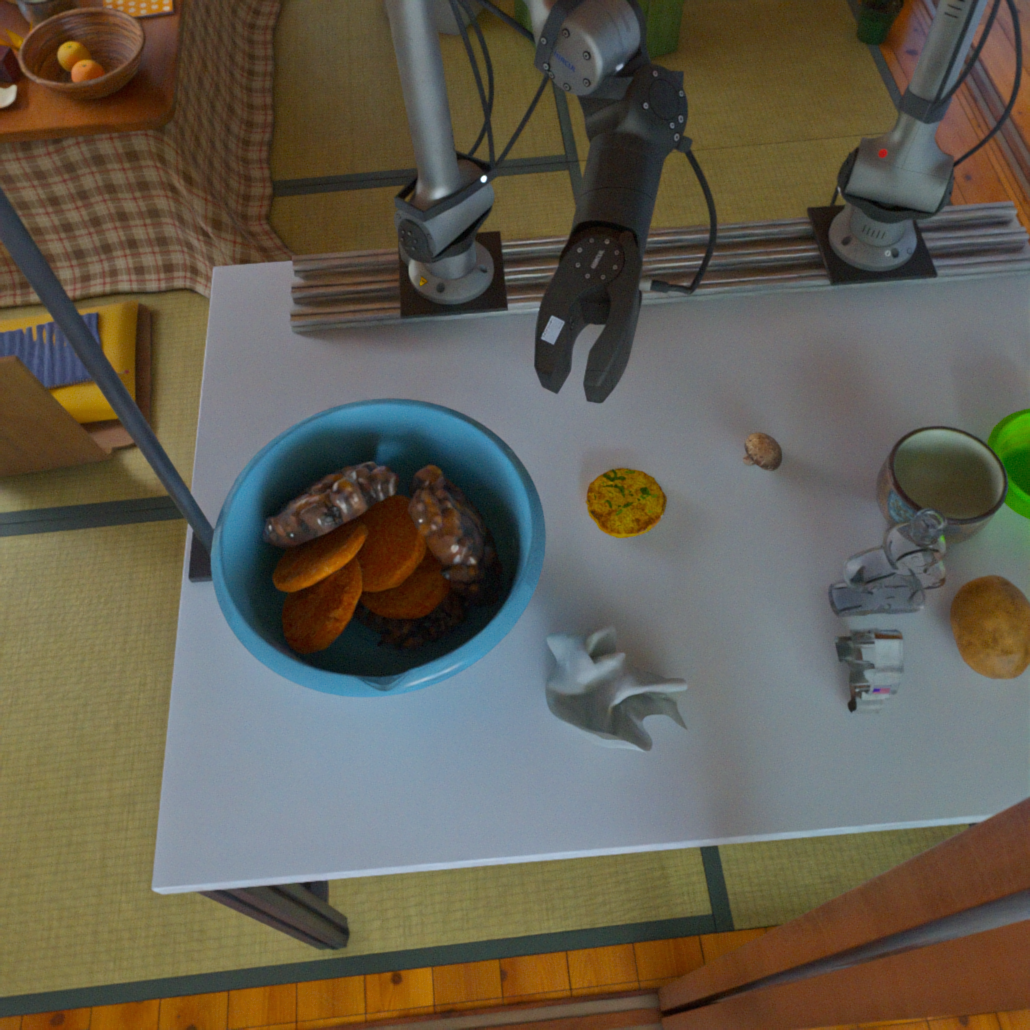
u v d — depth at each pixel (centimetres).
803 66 257.0
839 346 116.8
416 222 107.6
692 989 115.9
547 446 110.6
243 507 93.7
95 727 171.7
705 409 112.6
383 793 91.5
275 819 90.6
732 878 156.6
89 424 202.9
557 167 240.0
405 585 94.9
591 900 155.5
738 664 97.1
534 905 155.3
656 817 89.8
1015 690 95.0
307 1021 147.9
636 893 155.8
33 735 171.2
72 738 170.8
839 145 241.5
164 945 153.7
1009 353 115.6
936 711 94.2
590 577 102.2
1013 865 37.7
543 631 99.3
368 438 100.5
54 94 197.8
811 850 158.5
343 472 95.3
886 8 253.6
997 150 239.3
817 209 124.6
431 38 92.3
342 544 91.2
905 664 96.6
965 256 123.5
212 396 115.3
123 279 221.6
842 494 106.5
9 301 220.2
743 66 257.6
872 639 89.1
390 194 236.7
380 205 234.9
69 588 185.4
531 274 121.0
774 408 112.5
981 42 90.1
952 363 115.1
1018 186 232.9
